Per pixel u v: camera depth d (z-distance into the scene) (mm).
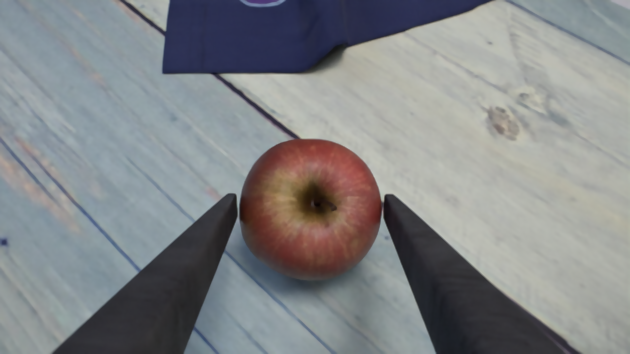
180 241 129
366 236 171
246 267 213
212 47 279
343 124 252
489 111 255
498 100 259
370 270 211
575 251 214
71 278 211
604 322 198
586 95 260
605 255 213
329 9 257
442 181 234
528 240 217
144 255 216
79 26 294
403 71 271
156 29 291
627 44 279
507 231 220
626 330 196
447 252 122
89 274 212
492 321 88
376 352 194
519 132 248
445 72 270
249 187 173
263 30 286
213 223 145
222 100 262
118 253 217
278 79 269
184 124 254
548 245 216
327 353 194
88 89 268
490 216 224
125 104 262
